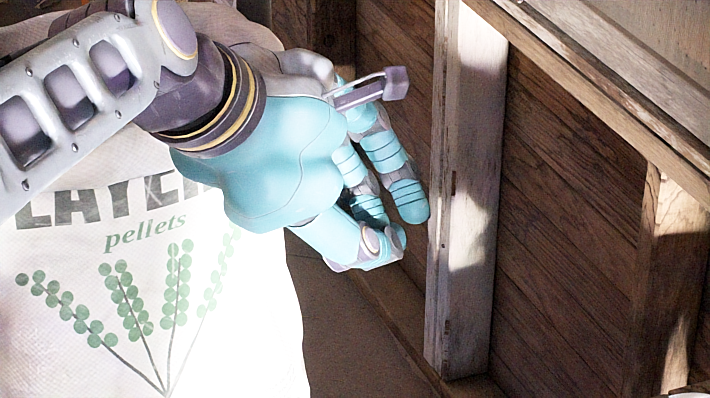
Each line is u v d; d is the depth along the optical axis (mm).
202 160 1140
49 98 860
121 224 1305
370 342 3044
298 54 1193
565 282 2519
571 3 2109
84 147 875
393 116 3074
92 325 1347
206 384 1418
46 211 1279
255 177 1130
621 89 2013
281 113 1130
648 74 1963
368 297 3152
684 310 2129
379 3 3008
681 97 1902
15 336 1347
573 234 2457
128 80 984
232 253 1404
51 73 903
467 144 2595
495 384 2867
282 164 1137
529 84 2492
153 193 1303
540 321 2645
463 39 2480
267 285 1477
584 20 2086
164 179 1301
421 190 1305
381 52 3054
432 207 2733
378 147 1286
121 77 971
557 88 2405
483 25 2479
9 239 1287
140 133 1255
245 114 1100
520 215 2623
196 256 1366
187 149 1112
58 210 1281
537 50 2229
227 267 1405
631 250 2293
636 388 2179
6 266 1305
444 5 2497
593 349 2479
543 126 2476
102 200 1286
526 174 2569
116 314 1345
